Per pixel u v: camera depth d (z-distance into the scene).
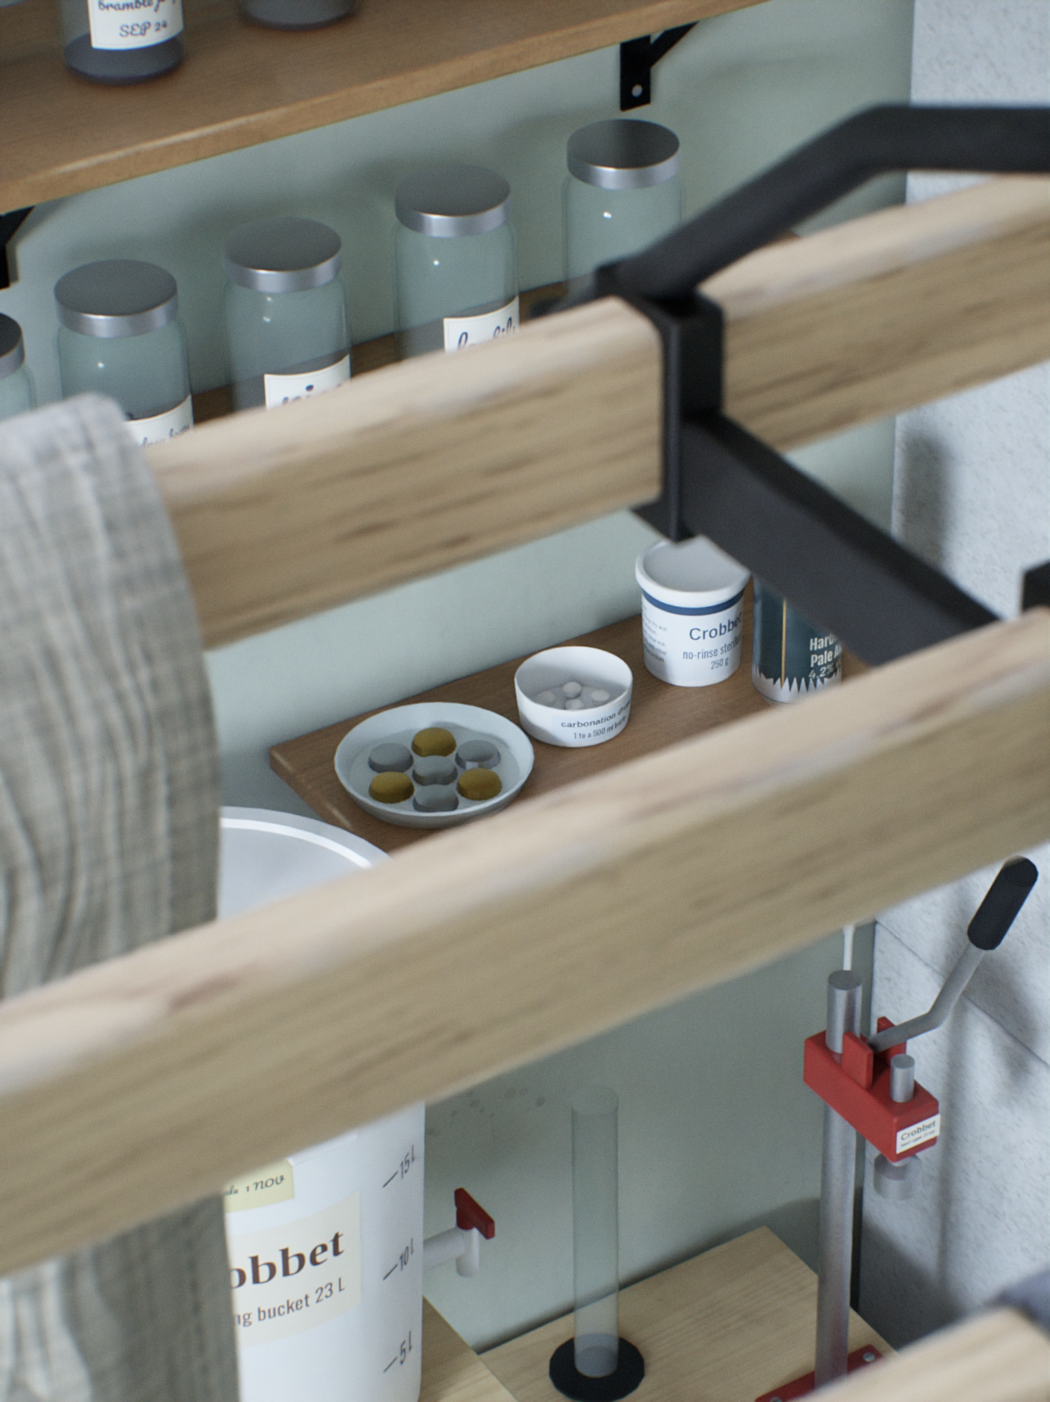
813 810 0.520
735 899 0.520
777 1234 3.440
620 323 0.616
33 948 0.575
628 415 0.618
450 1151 3.147
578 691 2.862
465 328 2.556
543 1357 3.245
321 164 2.607
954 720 0.529
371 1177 2.555
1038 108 0.519
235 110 2.295
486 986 0.501
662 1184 3.318
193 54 2.358
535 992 0.507
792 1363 3.240
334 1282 2.576
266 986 0.480
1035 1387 0.421
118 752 0.571
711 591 2.836
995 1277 3.288
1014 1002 3.121
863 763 0.522
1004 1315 0.430
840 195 0.566
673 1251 3.369
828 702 0.528
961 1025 3.202
